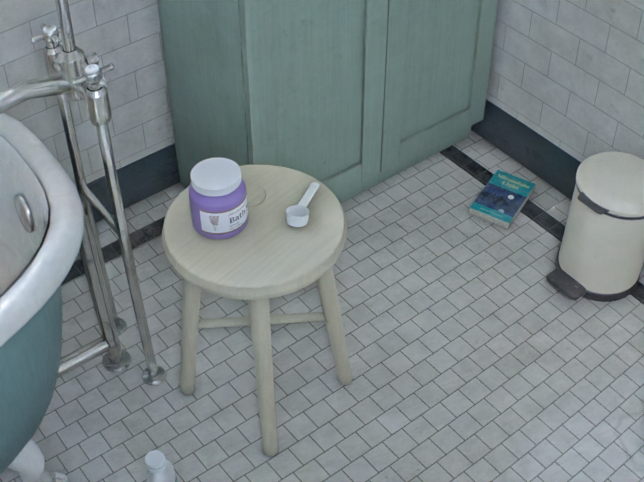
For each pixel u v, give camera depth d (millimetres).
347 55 1928
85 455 1722
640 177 1872
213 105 1953
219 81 1878
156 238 2177
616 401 1817
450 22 2088
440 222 2220
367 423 1790
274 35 1760
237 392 1845
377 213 2243
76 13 1841
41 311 1360
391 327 1974
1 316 1202
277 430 1777
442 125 2290
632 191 1847
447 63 2171
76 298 2032
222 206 1455
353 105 2036
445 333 1961
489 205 2236
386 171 2317
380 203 2270
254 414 1805
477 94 2313
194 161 2181
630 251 1916
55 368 1493
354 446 1749
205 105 1987
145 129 2155
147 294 2043
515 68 2238
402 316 1998
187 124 2117
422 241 2171
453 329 1969
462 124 2347
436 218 2230
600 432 1761
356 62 1960
